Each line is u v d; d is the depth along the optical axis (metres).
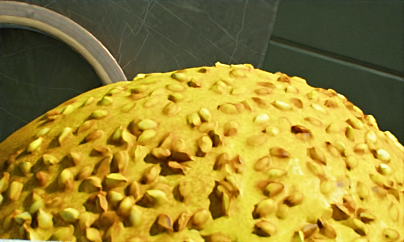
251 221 0.113
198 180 0.115
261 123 0.120
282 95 0.126
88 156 0.119
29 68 0.382
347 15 1.229
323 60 1.229
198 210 0.114
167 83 0.127
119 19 0.383
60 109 0.130
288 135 0.120
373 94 1.232
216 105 0.122
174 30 0.384
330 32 1.229
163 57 0.384
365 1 1.230
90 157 0.118
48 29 0.364
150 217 0.113
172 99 0.124
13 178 0.121
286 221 0.114
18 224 0.117
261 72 0.132
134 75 0.383
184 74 0.128
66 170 0.118
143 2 0.383
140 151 0.118
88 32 0.364
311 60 1.229
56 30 0.364
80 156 0.119
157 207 0.114
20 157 0.124
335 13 1.229
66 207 0.116
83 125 0.122
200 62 0.384
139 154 0.117
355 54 1.230
